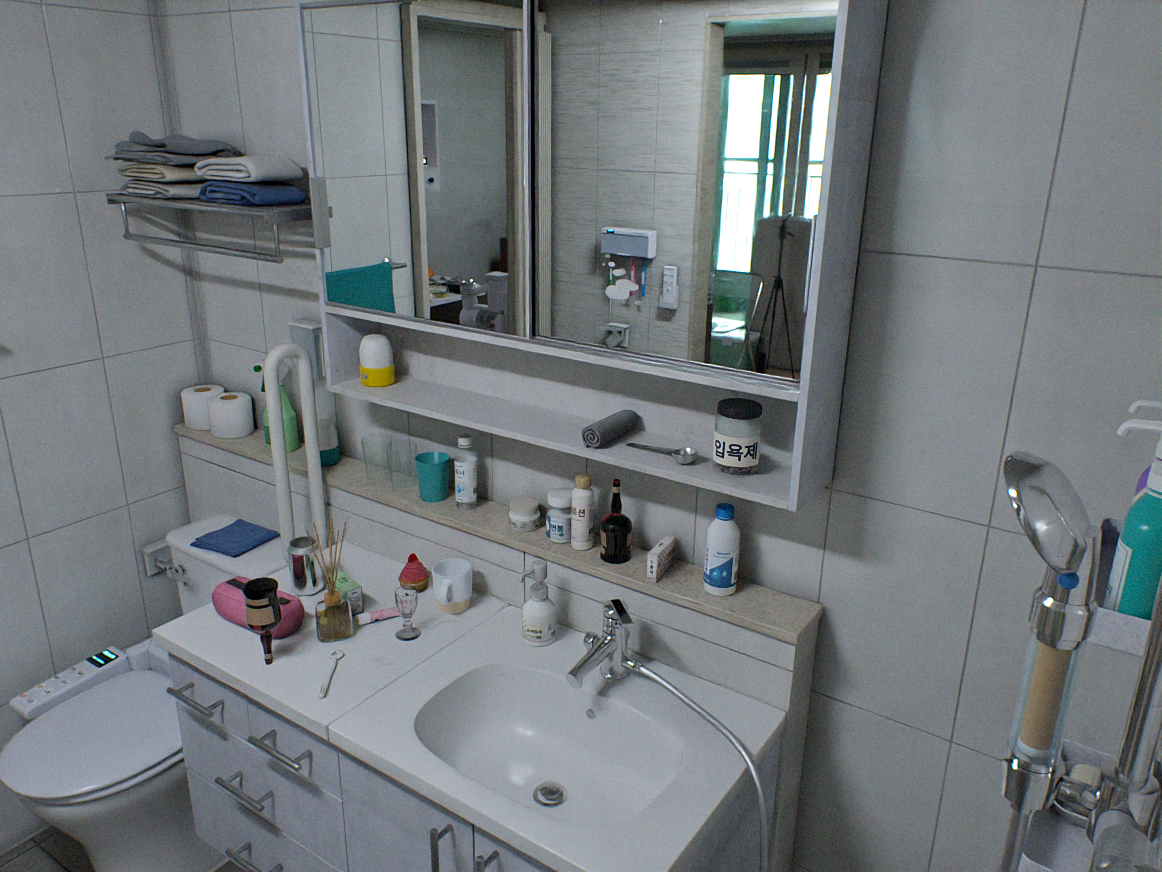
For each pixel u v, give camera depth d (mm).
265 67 2040
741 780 1418
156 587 2506
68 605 2309
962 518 1412
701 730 1510
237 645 1732
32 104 2013
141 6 2165
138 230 2264
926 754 1556
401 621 1820
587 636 1667
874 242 1376
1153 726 622
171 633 1769
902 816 1616
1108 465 1275
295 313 2213
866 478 1484
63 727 2052
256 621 1614
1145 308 1200
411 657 1701
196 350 2462
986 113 1245
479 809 1333
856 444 1478
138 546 2436
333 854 1648
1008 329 1301
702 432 1630
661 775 1534
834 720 1643
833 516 1536
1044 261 1252
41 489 2195
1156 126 1142
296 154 2059
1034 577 1374
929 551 1456
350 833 1594
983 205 1277
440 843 1444
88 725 2059
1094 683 1365
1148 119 1145
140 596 2471
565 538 1796
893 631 1530
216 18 2089
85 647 2370
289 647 1728
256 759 1719
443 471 1967
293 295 2199
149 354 2353
